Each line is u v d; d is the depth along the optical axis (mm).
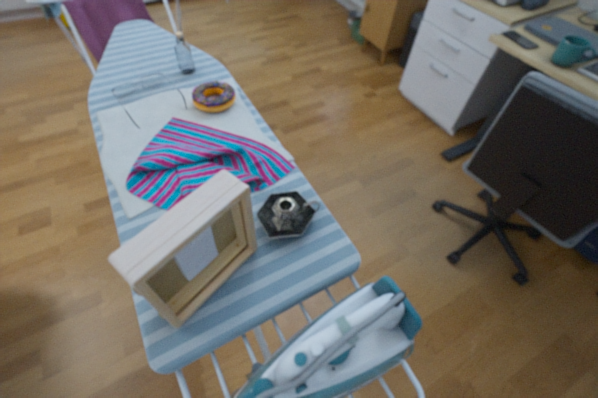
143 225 544
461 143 1980
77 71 2353
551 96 871
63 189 1690
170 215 359
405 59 2482
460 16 1678
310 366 318
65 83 2257
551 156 941
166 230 347
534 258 1551
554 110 875
